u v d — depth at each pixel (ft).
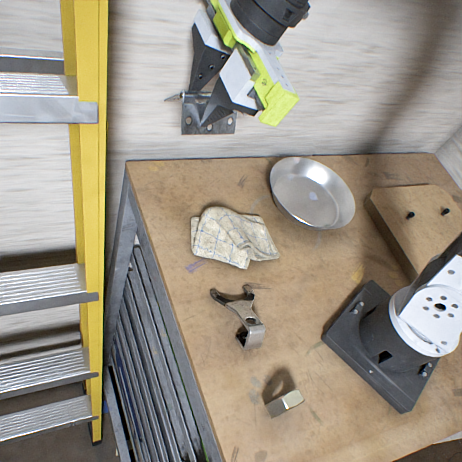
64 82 1.174
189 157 2.161
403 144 2.697
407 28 1.856
